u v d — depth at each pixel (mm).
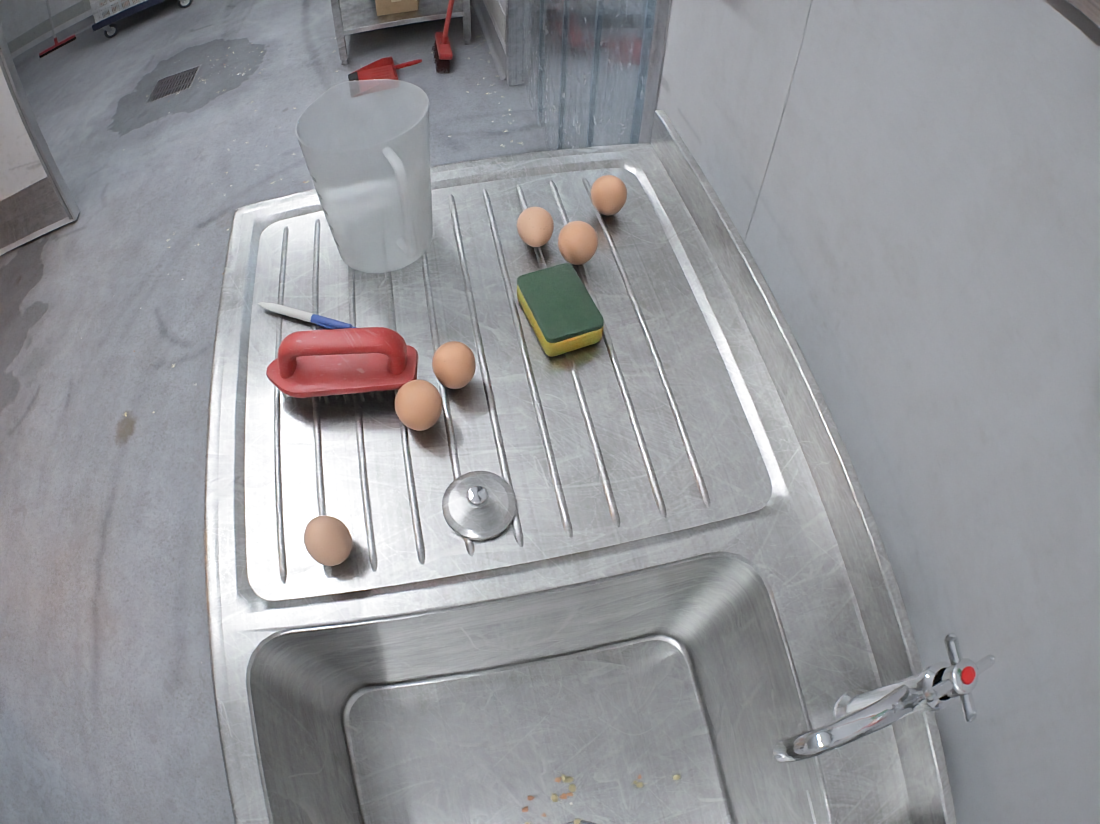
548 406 666
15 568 1382
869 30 459
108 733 1181
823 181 624
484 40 2789
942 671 362
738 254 701
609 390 677
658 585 620
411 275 756
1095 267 289
